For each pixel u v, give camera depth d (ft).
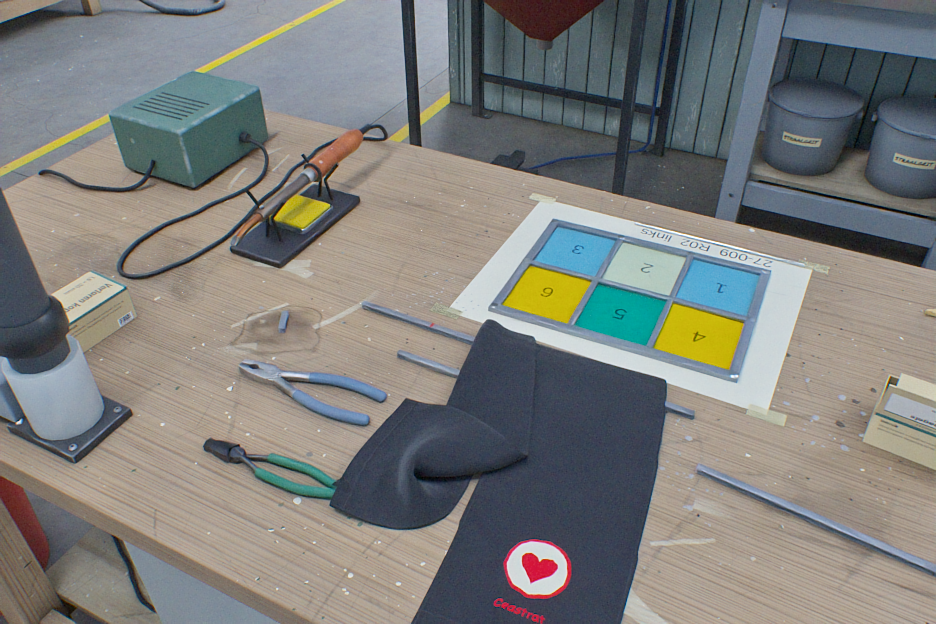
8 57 13.371
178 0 15.626
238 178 4.224
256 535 2.480
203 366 3.085
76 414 2.715
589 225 3.839
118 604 4.750
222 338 3.213
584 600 2.289
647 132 10.714
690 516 2.522
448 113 11.598
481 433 2.696
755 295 3.362
